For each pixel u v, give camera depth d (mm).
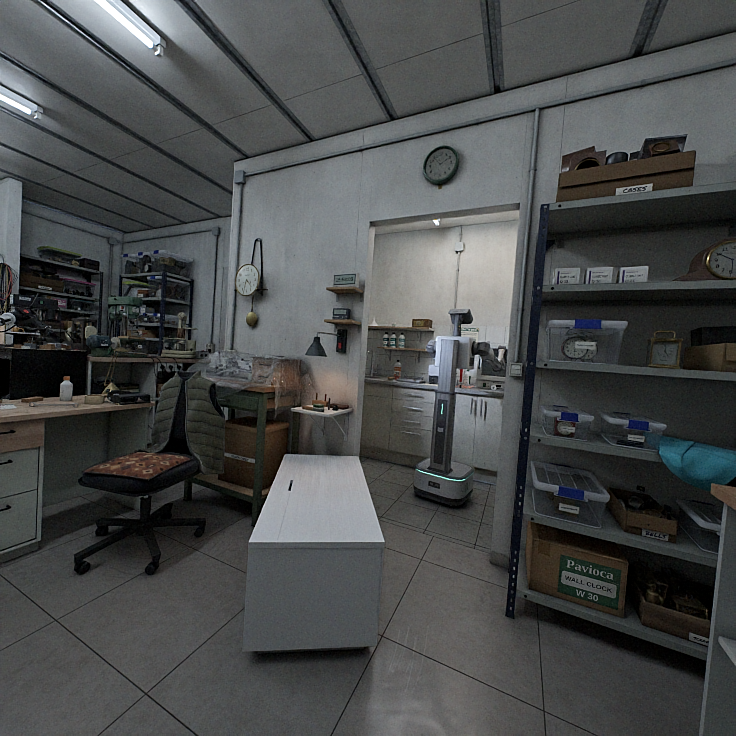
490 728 1052
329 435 2405
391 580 1717
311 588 1218
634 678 1259
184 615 1406
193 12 1585
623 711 1133
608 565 1395
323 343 2426
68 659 1181
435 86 1904
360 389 2343
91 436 2303
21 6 1604
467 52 1682
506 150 1892
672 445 1330
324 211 2421
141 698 1069
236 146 2601
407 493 2840
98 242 4667
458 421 3276
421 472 2710
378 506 2555
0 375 2715
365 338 2353
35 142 2740
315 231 2455
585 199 1394
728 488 877
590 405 1720
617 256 1670
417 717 1069
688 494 1554
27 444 1665
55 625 1315
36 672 1128
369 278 2337
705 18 1446
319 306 2441
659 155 1336
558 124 1781
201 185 3283
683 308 1561
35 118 2307
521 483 1498
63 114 2368
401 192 2165
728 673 879
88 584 1544
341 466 2042
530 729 1057
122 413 2318
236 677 1158
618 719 1106
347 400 2340
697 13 1428
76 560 1588
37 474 1723
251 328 2728
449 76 1831
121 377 3317
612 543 1514
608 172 1385
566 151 1765
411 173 2135
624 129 1657
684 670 1308
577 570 1439
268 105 2143
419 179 2113
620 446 1382
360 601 1243
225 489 2254
